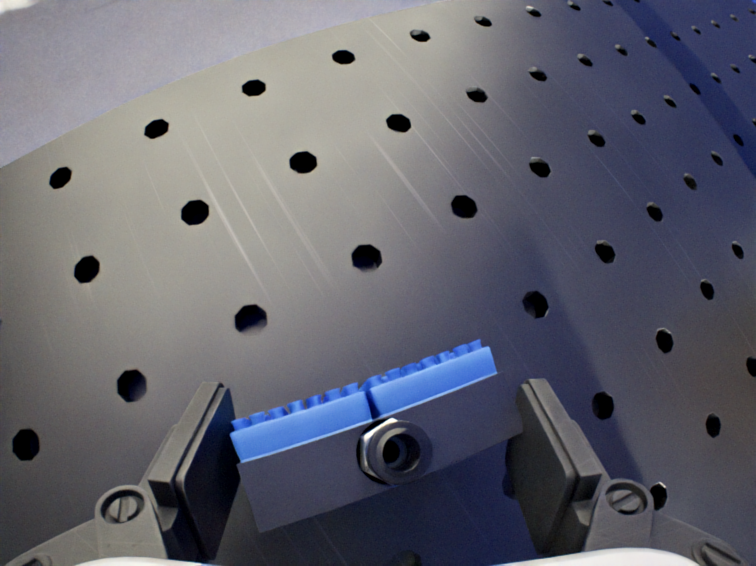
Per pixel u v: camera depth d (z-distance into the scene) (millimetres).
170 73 610
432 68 224
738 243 219
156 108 189
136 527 66
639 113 245
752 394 181
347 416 105
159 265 162
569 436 89
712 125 260
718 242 215
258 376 153
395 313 169
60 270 154
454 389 111
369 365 160
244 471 96
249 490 94
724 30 335
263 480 96
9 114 473
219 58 646
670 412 171
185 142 184
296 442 101
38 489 122
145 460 135
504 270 184
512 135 214
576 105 233
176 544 75
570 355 174
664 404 172
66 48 456
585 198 207
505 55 239
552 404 101
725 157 249
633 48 276
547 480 90
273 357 156
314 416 103
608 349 177
